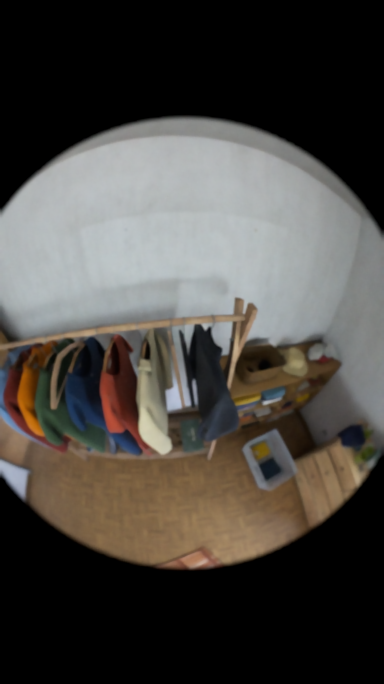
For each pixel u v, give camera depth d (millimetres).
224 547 511
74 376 481
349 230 496
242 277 776
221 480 1145
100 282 690
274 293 859
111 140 197
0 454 741
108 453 1208
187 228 585
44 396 431
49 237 455
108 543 466
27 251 447
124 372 665
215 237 624
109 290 729
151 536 637
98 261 617
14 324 690
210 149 306
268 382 923
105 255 607
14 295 568
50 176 230
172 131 210
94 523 630
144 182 409
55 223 421
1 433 1023
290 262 720
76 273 626
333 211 438
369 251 457
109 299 762
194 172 397
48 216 380
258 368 1016
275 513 718
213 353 530
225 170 388
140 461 1321
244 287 818
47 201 322
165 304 835
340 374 996
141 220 532
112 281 701
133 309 826
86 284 679
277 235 613
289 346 1198
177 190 456
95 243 556
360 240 501
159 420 614
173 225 569
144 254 642
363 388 695
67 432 508
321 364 997
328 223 509
